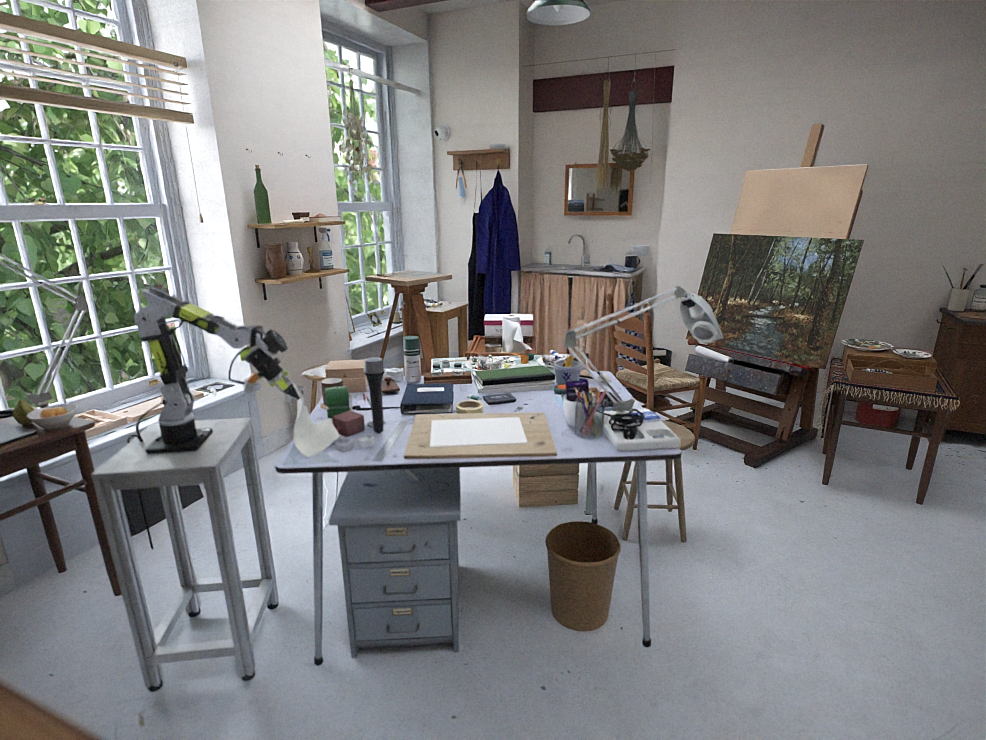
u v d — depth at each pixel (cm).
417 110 466.3
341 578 225.3
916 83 334.8
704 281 375.3
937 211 347.7
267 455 336.1
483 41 433.4
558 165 471.2
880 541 246.6
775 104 366.1
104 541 208.4
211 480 156.3
